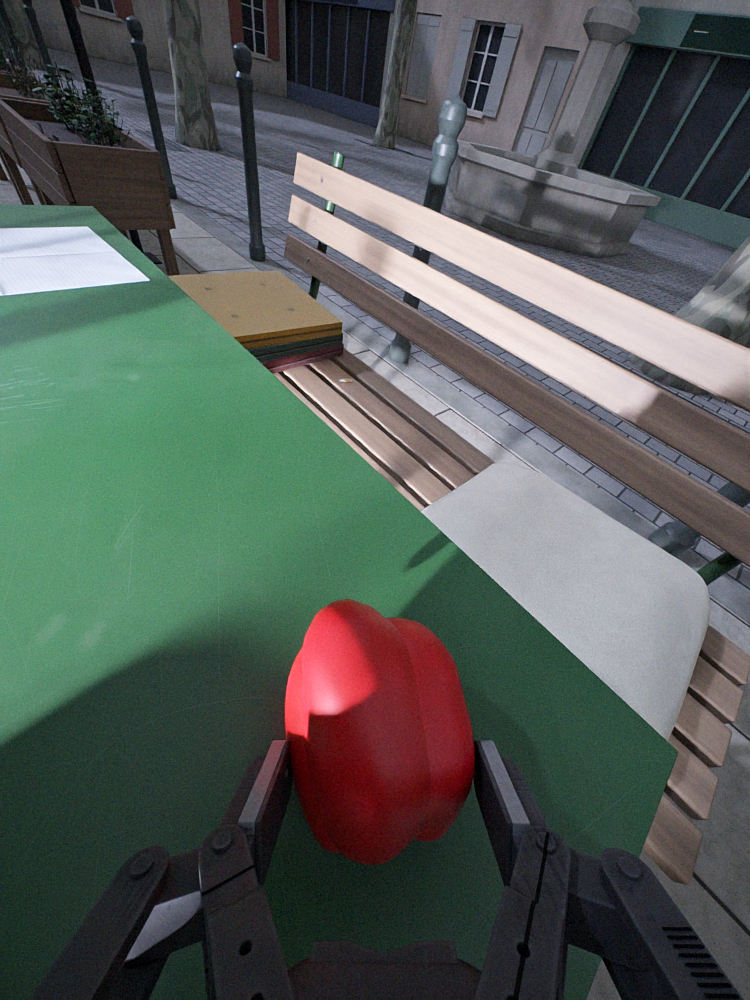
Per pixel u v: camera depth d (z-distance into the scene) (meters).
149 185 1.385
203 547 0.226
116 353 0.342
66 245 0.475
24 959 0.118
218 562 0.221
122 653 0.180
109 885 0.087
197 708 0.171
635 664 0.391
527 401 0.679
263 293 0.881
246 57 1.815
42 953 0.120
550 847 0.093
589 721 0.199
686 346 0.507
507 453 1.544
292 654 0.194
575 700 0.205
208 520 0.240
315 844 0.148
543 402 0.660
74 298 0.393
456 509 0.550
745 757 0.893
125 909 0.082
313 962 0.074
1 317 0.347
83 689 0.168
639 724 0.202
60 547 0.210
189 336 0.384
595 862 0.096
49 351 0.326
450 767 0.121
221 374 0.349
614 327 0.556
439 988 0.069
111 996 0.081
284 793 0.130
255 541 0.235
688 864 0.372
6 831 0.136
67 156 1.210
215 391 0.330
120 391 0.308
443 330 0.756
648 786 0.183
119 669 0.176
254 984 0.065
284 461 0.288
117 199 1.354
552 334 0.618
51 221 0.520
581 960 0.140
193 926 0.090
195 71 4.315
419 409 0.832
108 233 0.528
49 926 0.123
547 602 0.449
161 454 0.270
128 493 0.242
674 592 0.471
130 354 0.344
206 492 0.254
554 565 0.495
